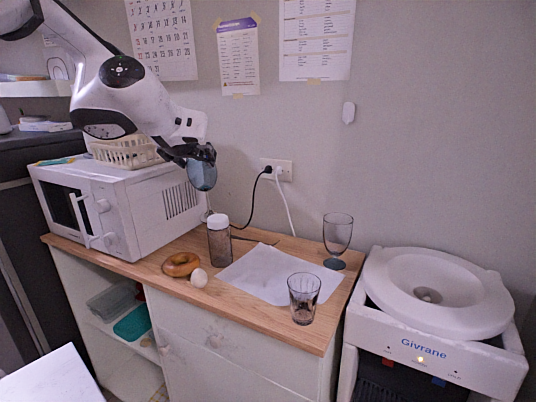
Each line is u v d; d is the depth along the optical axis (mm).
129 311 1225
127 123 525
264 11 813
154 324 881
